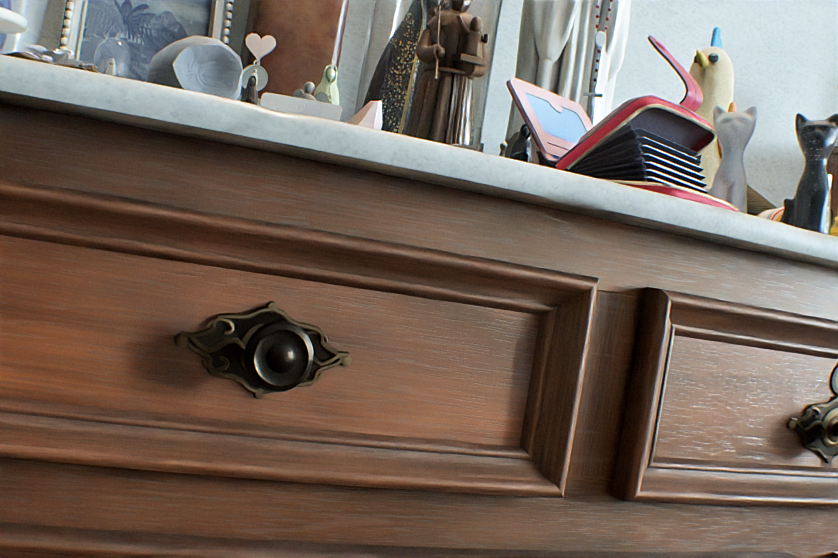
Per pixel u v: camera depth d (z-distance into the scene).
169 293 0.585
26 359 0.555
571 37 1.104
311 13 1.005
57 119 0.554
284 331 0.580
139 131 0.573
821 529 0.811
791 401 0.782
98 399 0.573
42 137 0.551
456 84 0.939
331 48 1.014
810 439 0.792
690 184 0.771
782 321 0.745
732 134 0.859
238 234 0.581
